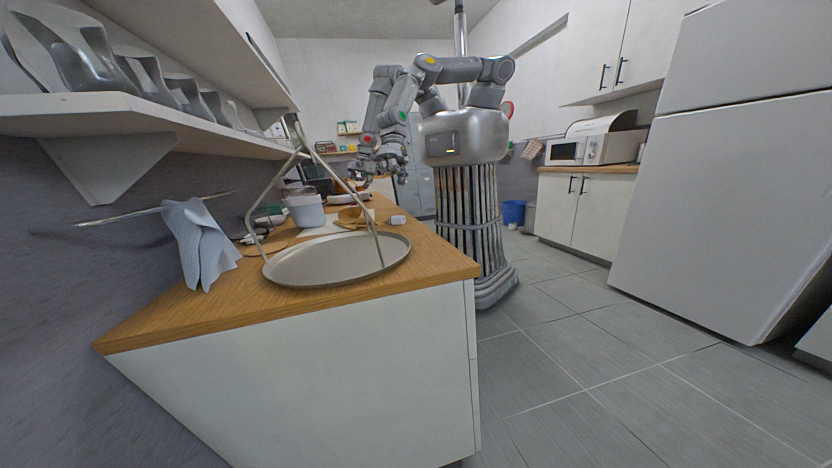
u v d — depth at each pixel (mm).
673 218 1038
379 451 524
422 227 608
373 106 863
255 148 604
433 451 587
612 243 1539
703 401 783
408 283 350
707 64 832
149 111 234
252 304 322
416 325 390
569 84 1635
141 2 403
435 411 513
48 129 248
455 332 422
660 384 850
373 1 2115
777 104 724
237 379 345
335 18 2303
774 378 833
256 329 318
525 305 1353
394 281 347
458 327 418
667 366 914
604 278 1543
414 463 588
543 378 914
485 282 1304
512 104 2594
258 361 341
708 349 968
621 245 1282
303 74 2722
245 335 318
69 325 263
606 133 1437
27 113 199
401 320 377
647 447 681
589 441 708
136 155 316
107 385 282
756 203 813
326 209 1019
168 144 319
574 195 1707
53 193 282
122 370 295
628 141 1502
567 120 2056
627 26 1258
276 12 2135
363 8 2196
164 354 300
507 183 3067
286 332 332
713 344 989
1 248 230
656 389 835
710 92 843
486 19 2504
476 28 2687
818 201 703
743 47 754
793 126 709
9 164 252
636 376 887
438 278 360
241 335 316
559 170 1745
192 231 376
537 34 2010
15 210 247
